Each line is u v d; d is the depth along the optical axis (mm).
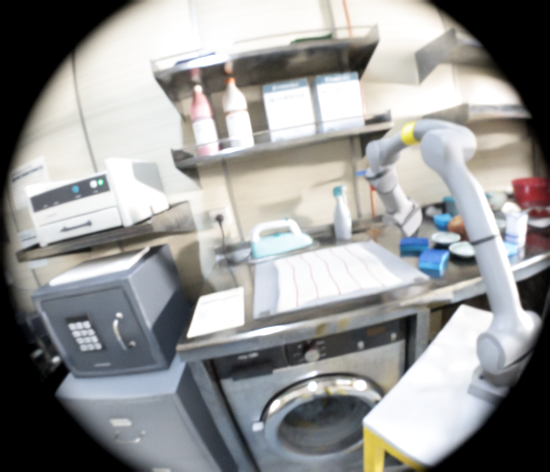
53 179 1035
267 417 720
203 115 864
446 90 1070
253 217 1166
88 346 716
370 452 387
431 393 389
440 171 398
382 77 1039
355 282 706
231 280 907
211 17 918
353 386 704
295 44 719
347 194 1173
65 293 671
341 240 1104
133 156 1047
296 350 691
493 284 343
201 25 924
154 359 759
